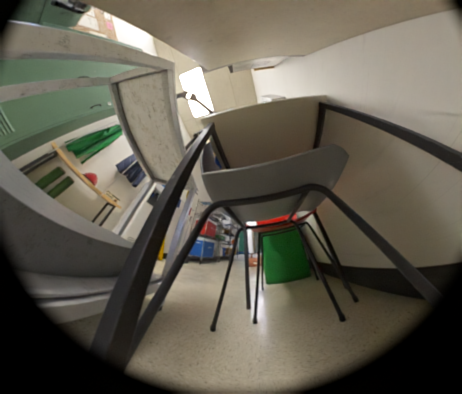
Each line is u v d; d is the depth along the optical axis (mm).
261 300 188
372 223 136
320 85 358
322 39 175
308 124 413
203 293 240
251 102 2298
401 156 85
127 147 944
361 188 213
